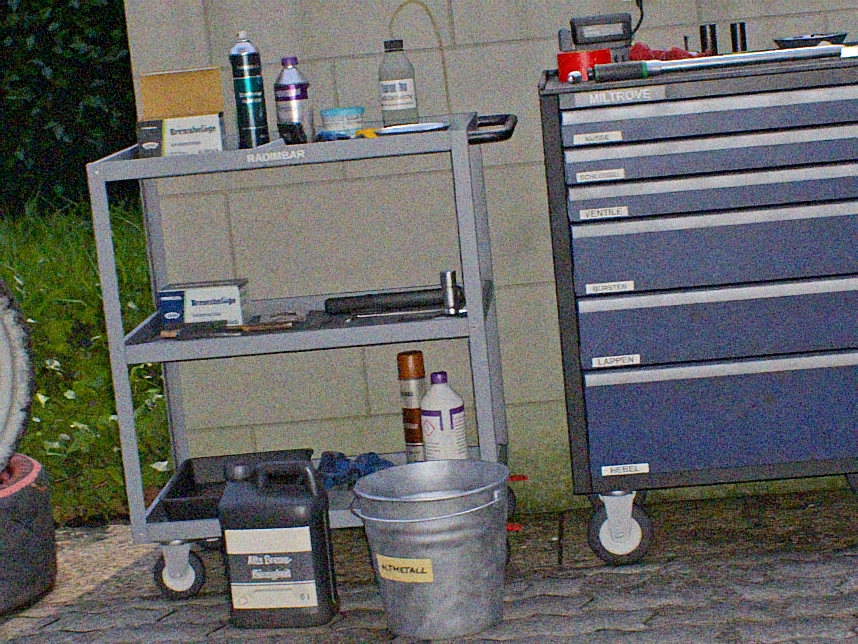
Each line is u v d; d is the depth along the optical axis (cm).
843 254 378.7
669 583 383.1
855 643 340.6
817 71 374.9
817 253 379.0
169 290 421.0
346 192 434.1
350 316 417.7
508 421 440.0
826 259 379.1
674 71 381.3
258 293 439.0
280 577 376.9
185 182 436.0
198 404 444.0
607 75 380.7
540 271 434.1
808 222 378.2
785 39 401.0
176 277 439.6
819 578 377.3
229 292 419.3
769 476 388.1
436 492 382.6
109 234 387.0
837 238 378.3
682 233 380.1
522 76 427.5
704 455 386.8
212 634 379.4
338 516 393.6
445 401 405.7
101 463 499.1
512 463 441.5
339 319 417.5
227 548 378.6
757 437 385.5
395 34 427.8
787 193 377.6
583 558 404.7
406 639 365.8
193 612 394.2
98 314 767.0
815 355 380.4
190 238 438.0
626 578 388.8
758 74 375.1
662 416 386.1
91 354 697.4
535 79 427.5
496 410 434.3
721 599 370.7
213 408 443.9
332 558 383.3
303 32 429.1
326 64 429.9
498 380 433.2
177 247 438.5
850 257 378.7
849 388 382.8
